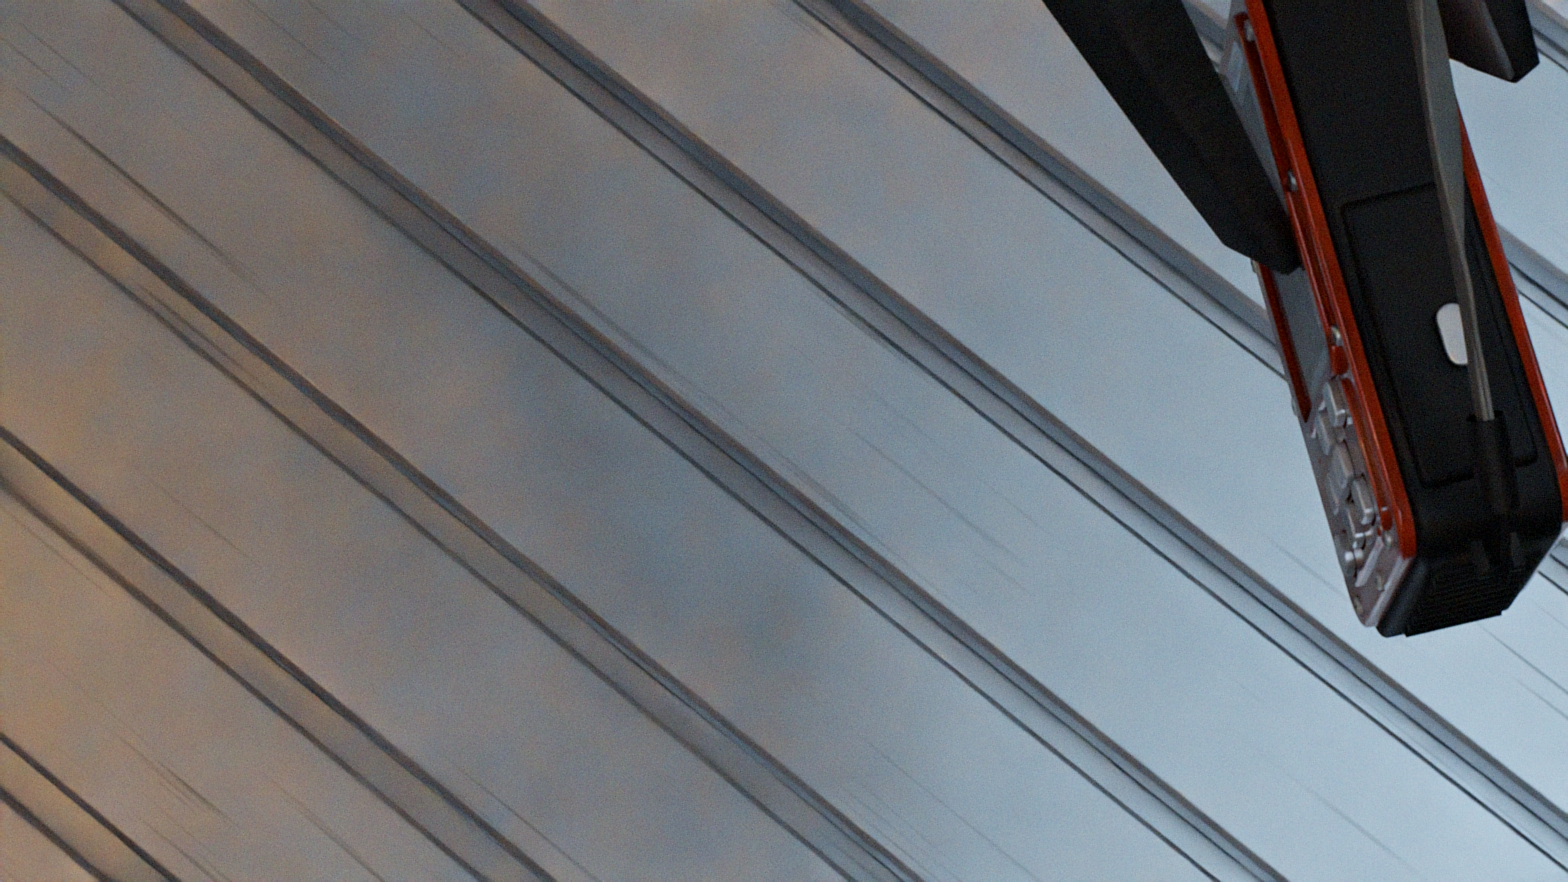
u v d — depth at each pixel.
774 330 0.749
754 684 0.728
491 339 0.746
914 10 0.771
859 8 0.772
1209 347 0.753
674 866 0.717
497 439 0.740
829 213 0.757
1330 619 0.738
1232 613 0.737
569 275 0.751
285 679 0.736
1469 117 0.770
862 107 0.764
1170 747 0.729
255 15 0.763
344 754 0.732
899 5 0.771
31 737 0.718
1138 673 0.733
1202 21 0.780
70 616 0.725
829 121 0.763
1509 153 0.768
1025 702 0.742
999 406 0.760
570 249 0.752
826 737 0.726
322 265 0.749
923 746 0.726
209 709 0.721
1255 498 0.744
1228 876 0.734
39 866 0.711
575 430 0.741
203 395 0.740
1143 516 0.754
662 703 0.738
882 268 0.754
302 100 0.760
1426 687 0.735
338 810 0.717
